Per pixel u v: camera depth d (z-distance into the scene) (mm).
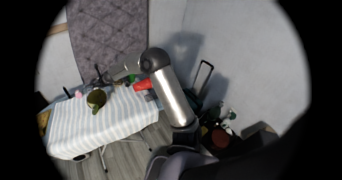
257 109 627
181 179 154
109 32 573
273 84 477
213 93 1007
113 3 462
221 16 634
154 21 840
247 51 582
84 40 480
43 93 459
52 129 233
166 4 763
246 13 459
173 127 292
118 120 388
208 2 658
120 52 730
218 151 677
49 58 394
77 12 339
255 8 387
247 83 662
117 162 833
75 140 254
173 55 1321
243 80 686
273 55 424
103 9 446
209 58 915
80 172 579
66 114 321
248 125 723
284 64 374
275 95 477
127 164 849
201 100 1196
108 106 437
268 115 546
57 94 592
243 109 745
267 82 515
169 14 865
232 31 619
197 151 247
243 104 736
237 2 466
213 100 1033
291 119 378
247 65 620
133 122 412
